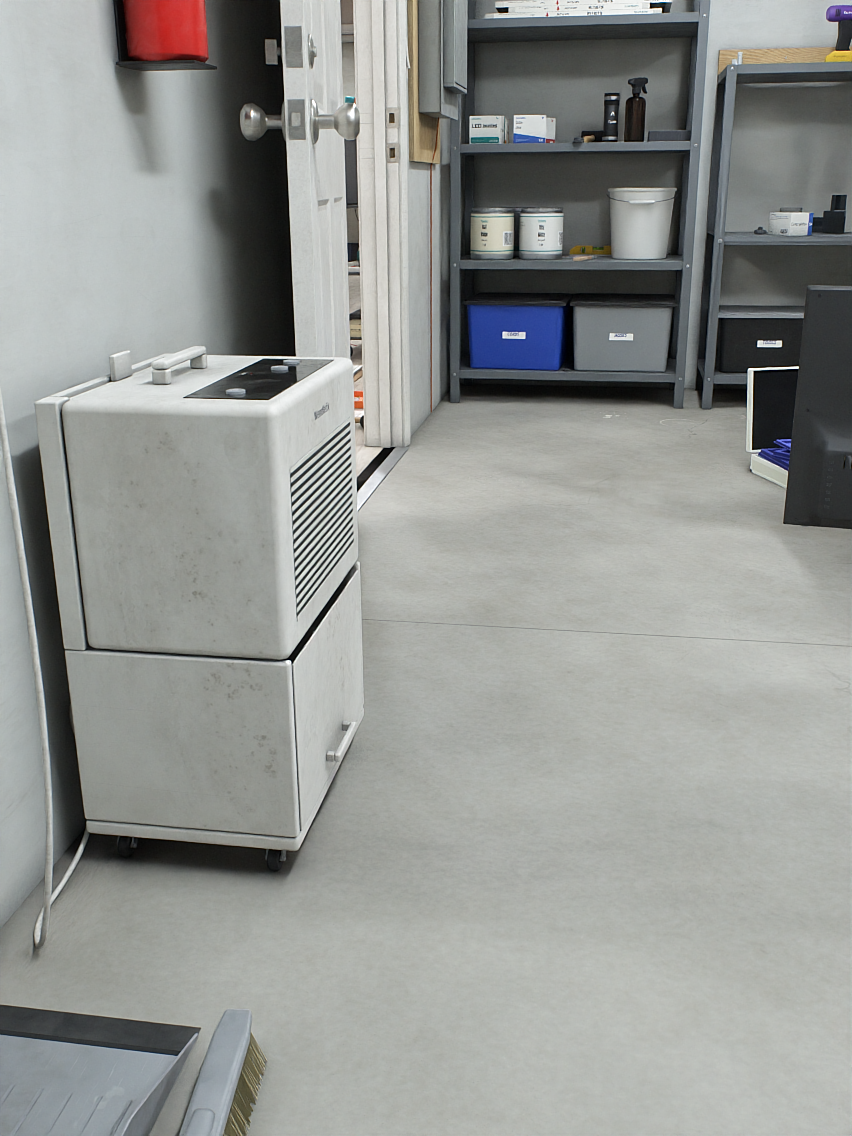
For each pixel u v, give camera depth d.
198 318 1.842
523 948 1.270
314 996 1.197
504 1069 1.097
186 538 1.263
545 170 4.561
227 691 1.318
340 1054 1.117
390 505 3.036
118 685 1.340
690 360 4.709
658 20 3.904
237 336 2.037
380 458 3.560
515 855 1.447
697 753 1.703
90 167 1.443
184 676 1.321
